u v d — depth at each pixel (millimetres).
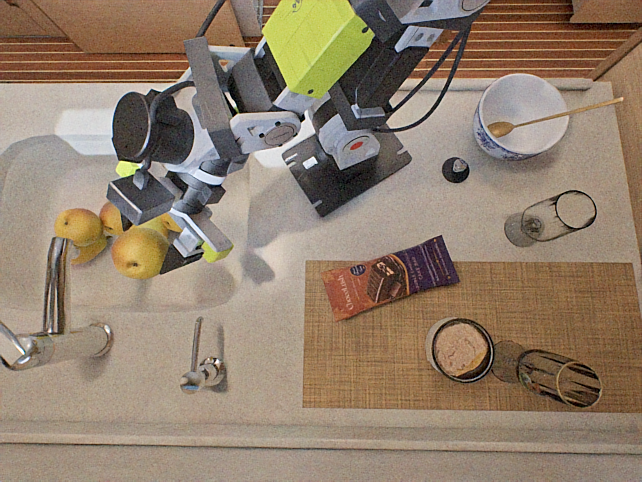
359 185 534
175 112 282
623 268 511
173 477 357
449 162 541
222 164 353
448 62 1570
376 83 326
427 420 478
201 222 386
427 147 554
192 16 1391
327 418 480
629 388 479
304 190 534
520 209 532
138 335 507
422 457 409
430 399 482
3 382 498
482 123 481
